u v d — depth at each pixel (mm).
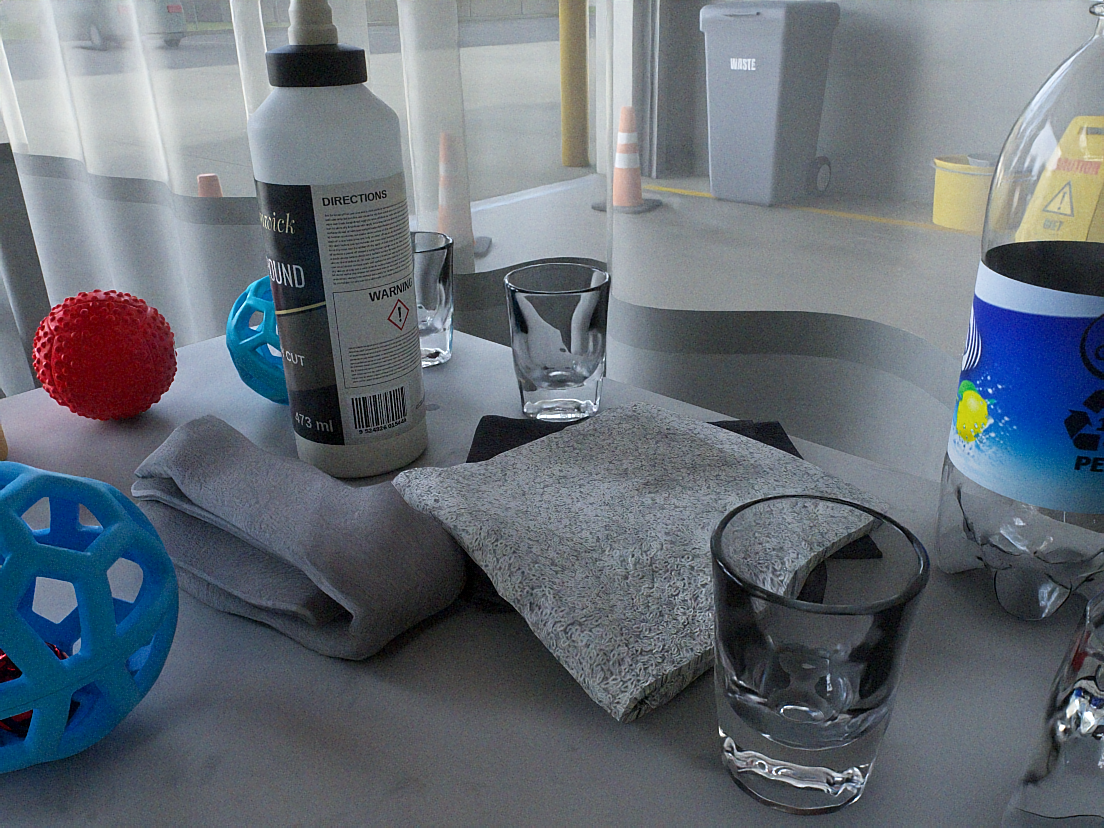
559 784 261
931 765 265
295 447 461
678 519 342
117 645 249
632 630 294
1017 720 280
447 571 317
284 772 268
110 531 258
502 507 342
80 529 303
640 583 312
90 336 457
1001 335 296
